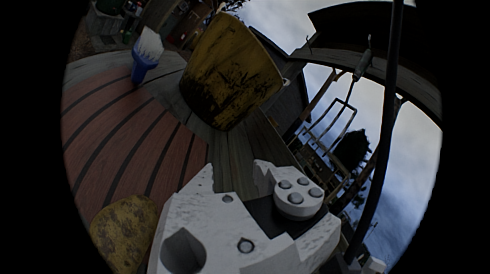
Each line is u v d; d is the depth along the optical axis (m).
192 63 0.255
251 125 0.553
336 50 0.325
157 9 1.336
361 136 6.556
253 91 0.278
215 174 0.195
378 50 0.215
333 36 0.475
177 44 3.562
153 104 0.157
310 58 0.435
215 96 0.261
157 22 1.497
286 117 4.382
